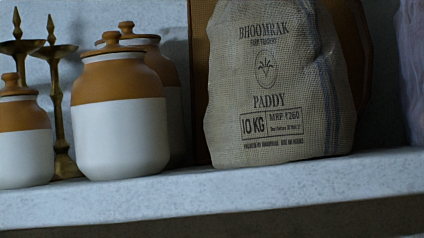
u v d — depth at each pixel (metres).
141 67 1.407
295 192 1.273
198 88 1.739
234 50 1.365
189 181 1.299
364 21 1.651
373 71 1.729
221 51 1.378
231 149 1.352
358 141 1.733
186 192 1.300
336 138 1.345
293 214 1.755
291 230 1.755
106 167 1.366
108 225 1.820
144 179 1.314
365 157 1.264
